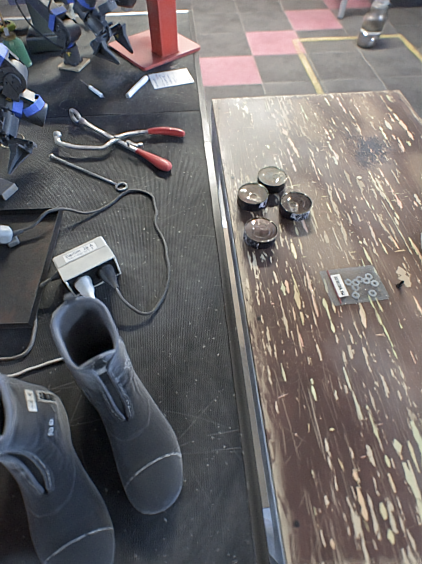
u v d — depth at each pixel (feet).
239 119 3.288
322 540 1.479
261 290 2.199
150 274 2.320
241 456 1.694
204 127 3.279
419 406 1.785
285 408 1.788
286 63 9.258
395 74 8.841
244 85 8.638
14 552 1.495
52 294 2.241
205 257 2.396
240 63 9.294
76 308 1.490
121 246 2.462
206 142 3.146
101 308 1.473
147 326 2.101
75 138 3.206
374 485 1.590
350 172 2.832
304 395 1.824
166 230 2.543
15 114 2.732
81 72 3.920
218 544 1.501
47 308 2.182
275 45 9.875
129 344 2.036
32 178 2.894
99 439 1.746
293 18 10.936
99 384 1.463
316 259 2.332
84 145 3.143
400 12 11.082
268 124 3.235
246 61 9.354
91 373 1.346
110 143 3.041
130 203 2.709
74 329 1.574
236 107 3.407
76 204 2.710
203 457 1.694
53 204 2.714
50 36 4.094
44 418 1.431
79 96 3.626
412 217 2.538
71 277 2.057
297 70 9.032
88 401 1.853
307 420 1.754
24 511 1.578
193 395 1.864
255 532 1.524
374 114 3.303
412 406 1.785
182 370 1.943
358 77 8.782
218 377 1.918
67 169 2.954
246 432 1.757
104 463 1.685
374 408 1.782
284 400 1.811
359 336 2.011
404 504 1.547
